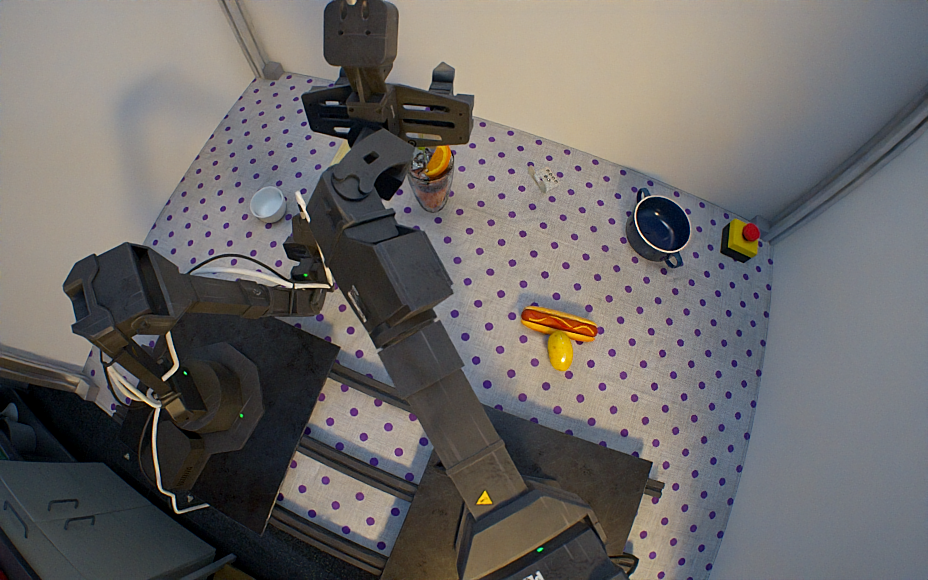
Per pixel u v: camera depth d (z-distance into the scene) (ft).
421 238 0.822
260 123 3.081
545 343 2.500
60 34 1.415
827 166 1.959
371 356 2.478
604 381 2.420
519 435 2.213
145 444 2.157
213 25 2.533
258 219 2.788
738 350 2.463
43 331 1.988
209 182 2.904
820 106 1.656
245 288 1.641
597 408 2.368
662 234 2.705
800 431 1.813
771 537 1.654
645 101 2.285
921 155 1.237
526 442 2.200
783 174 2.225
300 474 2.245
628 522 2.036
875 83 1.307
